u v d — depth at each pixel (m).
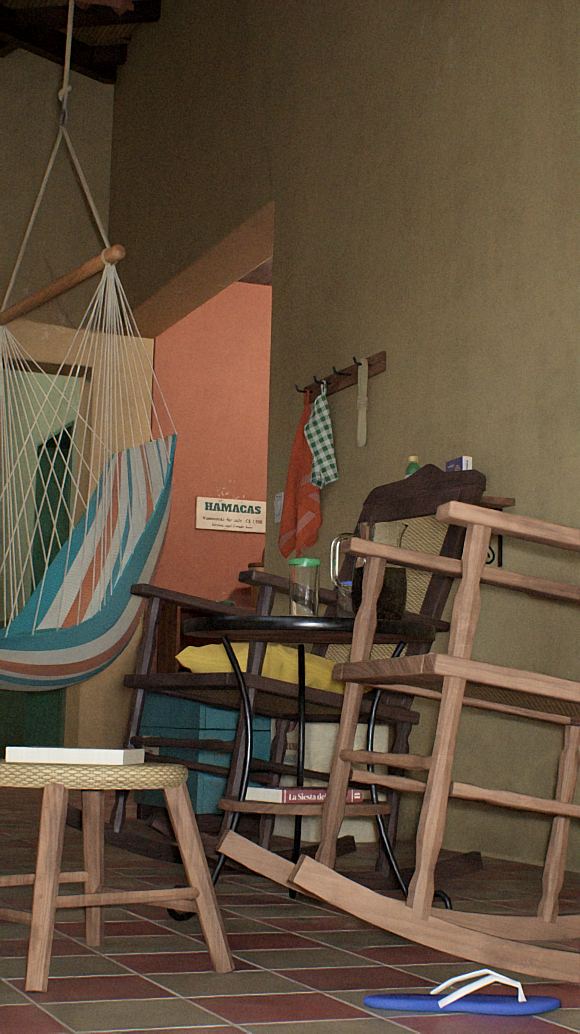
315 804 2.995
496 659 4.664
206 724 5.338
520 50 4.791
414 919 2.262
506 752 4.573
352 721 2.800
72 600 4.998
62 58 8.582
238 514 9.221
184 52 7.981
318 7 6.340
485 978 2.099
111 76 9.125
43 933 2.191
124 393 9.059
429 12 5.394
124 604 4.475
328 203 6.099
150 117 8.468
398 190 5.522
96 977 2.305
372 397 5.599
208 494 9.183
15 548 10.778
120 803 3.839
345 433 5.795
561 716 2.869
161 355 9.167
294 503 5.977
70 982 2.256
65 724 9.012
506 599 4.635
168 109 8.169
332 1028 1.967
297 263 6.353
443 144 5.225
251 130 6.972
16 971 2.341
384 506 4.207
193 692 3.906
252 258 7.500
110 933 2.778
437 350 5.159
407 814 5.122
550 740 4.360
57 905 2.228
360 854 4.581
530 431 4.577
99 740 8.790
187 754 5.419
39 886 2.218
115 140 9.105
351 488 5.711
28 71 9.053
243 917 3.050
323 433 5.845
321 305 6.092
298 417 6.227
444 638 4.973
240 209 7.032
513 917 2.830
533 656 4.474
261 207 6.786
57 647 4.373
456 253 5.084
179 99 8.003
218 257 7.498
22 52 9.051
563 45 4.560
